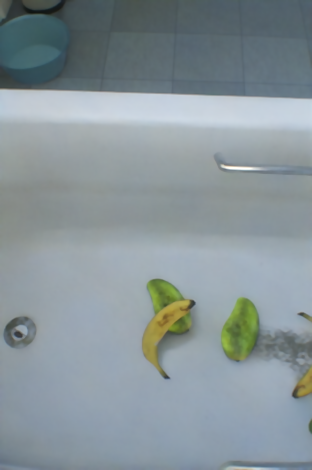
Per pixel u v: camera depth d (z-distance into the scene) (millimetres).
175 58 1559
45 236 1048
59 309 989
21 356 943
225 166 736
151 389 907
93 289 1009
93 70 1539
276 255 1037
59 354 943
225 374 918
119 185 881
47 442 857
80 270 1031
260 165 735
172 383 912
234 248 1042
